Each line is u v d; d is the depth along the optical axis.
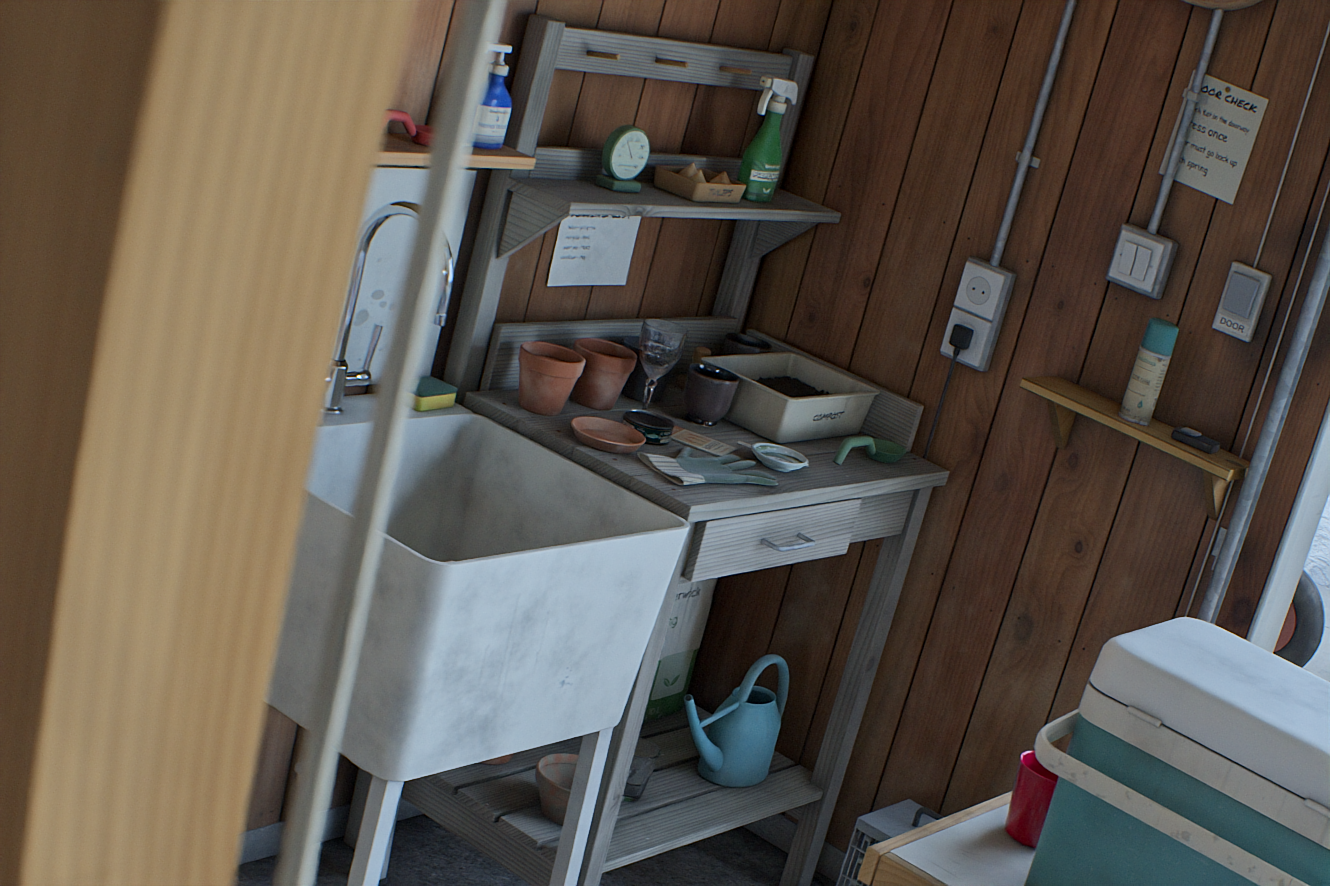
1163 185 3.575
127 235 0.491
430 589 2.843
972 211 3.833
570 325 3.648
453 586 2.859
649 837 3.698
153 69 0.474
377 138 0.540
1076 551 3.816
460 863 3.922
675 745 4.077
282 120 0.513
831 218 3.888
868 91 3.925
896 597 3.942
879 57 3.898
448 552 3.544
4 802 0.545
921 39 3.838
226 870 0.619
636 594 3.210
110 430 0.513
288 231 0.531
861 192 3.971
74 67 0.485
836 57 3.956
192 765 0.589
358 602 0.513
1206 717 2.185
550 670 3.133
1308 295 3.367
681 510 3.275
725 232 4.002
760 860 4.258
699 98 3.765
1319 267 3.348
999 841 2.513
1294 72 3.413
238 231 0.518
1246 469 3.533
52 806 0.552
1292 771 2.133
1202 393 3.616
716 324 3.975
